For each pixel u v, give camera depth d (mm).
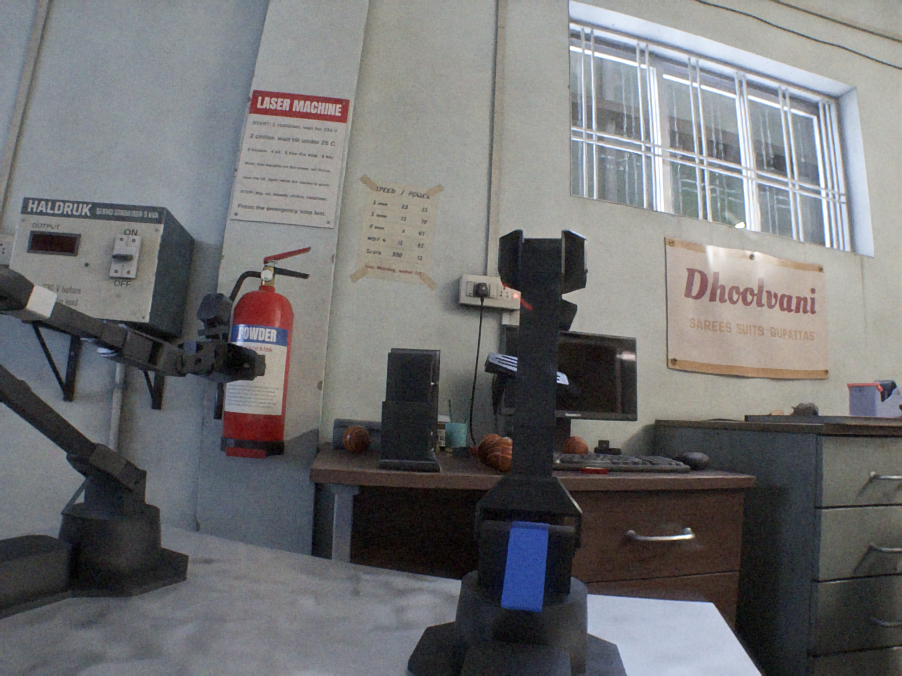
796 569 975
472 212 1556
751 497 1136
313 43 1435
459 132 1578
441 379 1483
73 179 1333
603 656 477
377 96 1539
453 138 1572
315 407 1330
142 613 504
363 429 1121
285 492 1291
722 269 1701
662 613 615
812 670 903
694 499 973
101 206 1104
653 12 1797
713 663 472
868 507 967
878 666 932
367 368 1446
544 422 505
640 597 930
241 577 662
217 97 1441
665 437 1517
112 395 1300
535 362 522
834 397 1767
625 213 1661
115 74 1386
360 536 1226
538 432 506
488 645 406
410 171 1533
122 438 1294
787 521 1019
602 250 1628
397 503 1252
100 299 1084
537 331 529
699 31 1833
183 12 1446
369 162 1511
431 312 1499
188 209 1393
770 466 1089
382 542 1235
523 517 1119
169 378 1337
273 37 1413
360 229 1484
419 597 655
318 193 1387
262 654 454
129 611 504
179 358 714
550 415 506
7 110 1313
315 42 1437
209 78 1442
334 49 1446
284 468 1298
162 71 1416
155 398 1295
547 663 375
